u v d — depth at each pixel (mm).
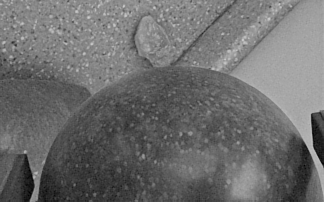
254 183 113
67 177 120
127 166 113
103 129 120
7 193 123
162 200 110
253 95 129
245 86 132
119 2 357
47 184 126
